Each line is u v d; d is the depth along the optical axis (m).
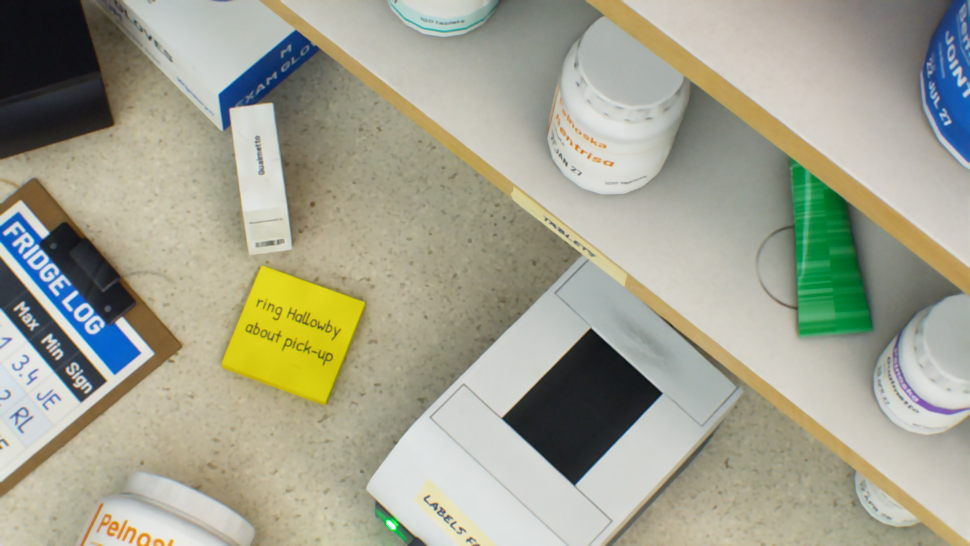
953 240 0.733
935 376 0.893
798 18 0.760
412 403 1.327
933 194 0.739
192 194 1.368
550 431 1.184
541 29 1.018
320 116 1.394
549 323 1.206
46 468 1.294
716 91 0.763
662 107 0.906
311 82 1.403
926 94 0.741
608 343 1.205
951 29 0.708
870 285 0.982
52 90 1.296
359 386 1.329
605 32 0.911
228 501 1.296
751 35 0.756
